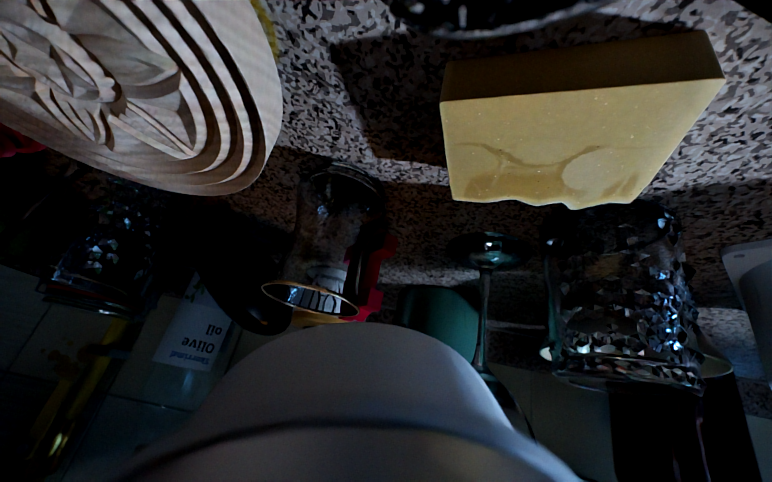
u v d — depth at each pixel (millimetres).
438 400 54
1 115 113
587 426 452
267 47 86
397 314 386
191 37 75
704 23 103
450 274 331
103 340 433
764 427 463
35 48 85
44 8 73
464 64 126
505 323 456
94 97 95
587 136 121
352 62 138
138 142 116
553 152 131
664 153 121
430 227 253
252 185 247
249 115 93
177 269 506
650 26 106
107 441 415
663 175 162
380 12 118
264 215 290
